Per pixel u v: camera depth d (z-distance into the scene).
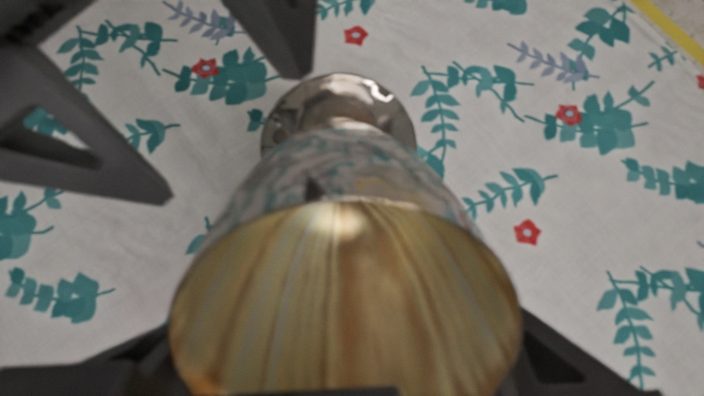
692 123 0.388
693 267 0.353
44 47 0.409
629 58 0.406
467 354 0.127
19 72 0.084
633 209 0.367
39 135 0.111
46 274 0.351
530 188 0.371
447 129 0.386
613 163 0.378
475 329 0.127
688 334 0.339
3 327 0.340
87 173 0.094
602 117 0.389
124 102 0.393
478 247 0.122
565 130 0.386
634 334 0.339
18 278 0.351
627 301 0.346
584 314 0.344
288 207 0.085
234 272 0.148
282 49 0.106
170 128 0.386
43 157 0.091
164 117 0.389
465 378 0.124
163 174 0.375
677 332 0.340
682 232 0.361
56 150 0.101
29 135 0.107
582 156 0.379
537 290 0.349
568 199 0.369
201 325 0.121
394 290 0.170
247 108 0.392
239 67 0.403
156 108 0.392
